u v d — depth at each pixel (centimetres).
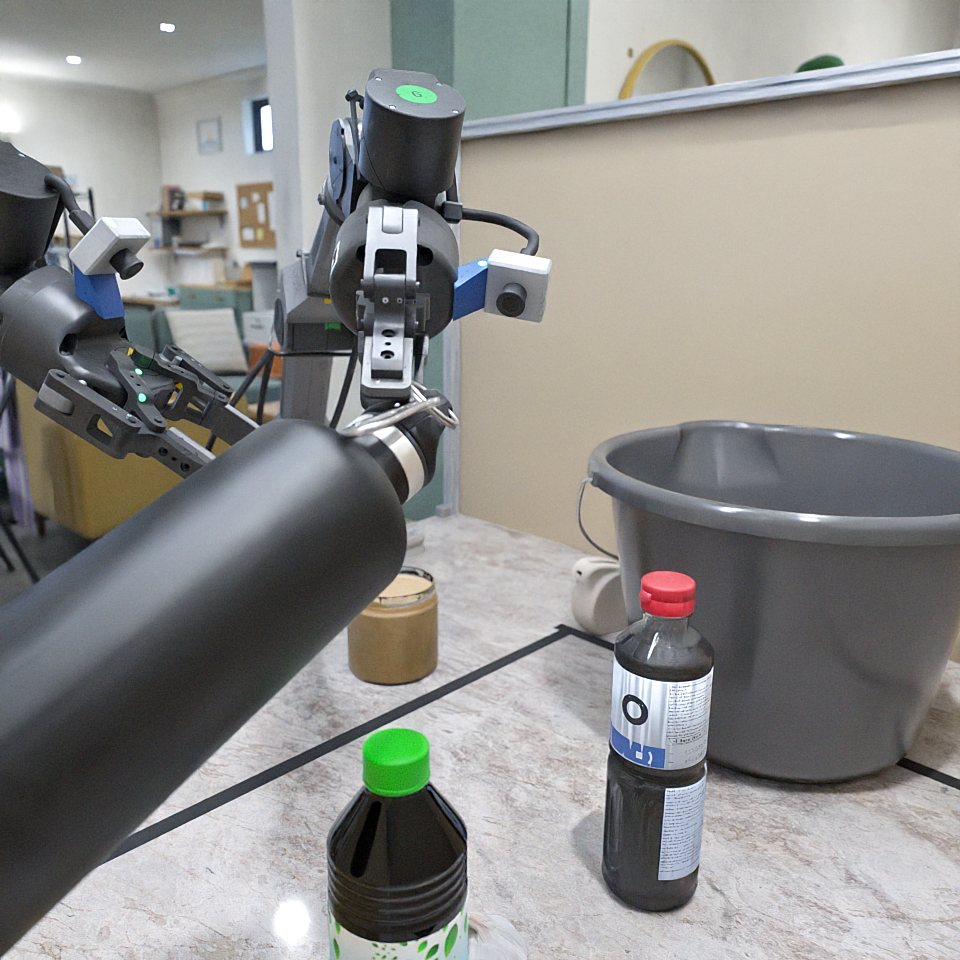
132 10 528.3
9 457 294.0
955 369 84.2
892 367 88.3
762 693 63.9
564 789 67.0
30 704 25.8
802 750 64.9
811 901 55.7
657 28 248.8
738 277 98.2
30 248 52.4
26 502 289.6
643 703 51.0
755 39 290.8
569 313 116.0
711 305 101.2
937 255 83.6
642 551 67.8
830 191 89.5
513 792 66.6
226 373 506.2
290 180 172.7
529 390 123.5
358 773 68.8
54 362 51.4
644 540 67.1
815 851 60.4
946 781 68.7
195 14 534.6
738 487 87.8
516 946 47.5
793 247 93.2
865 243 88.0
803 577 59.2
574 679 84.5
